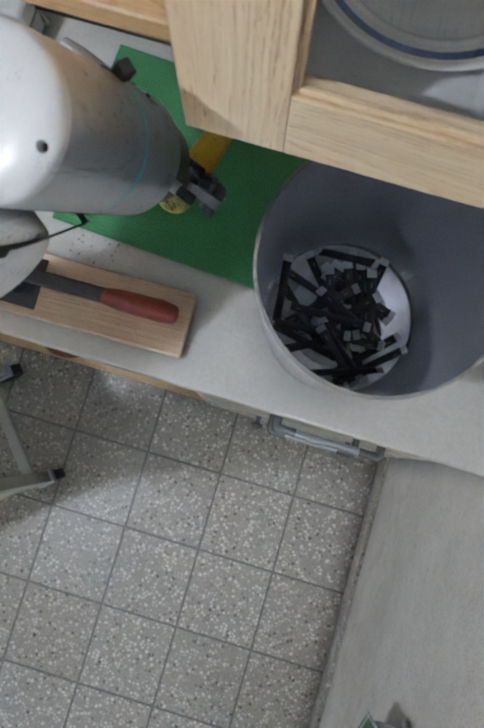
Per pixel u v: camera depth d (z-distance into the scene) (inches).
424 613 41.55
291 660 64.21
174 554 65.35
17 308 32.96
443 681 35.58
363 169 16.85
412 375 27.87
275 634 64.48
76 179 14.66
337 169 24.13
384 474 63.25
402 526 52.26
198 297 33.72
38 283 30.76
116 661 64.25
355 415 33.03
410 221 27.94
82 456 66.44
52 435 66.68
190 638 64.47
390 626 47.85
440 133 14.41
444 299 28.54
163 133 18.49
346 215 29.42
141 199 18.97
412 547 48.04
